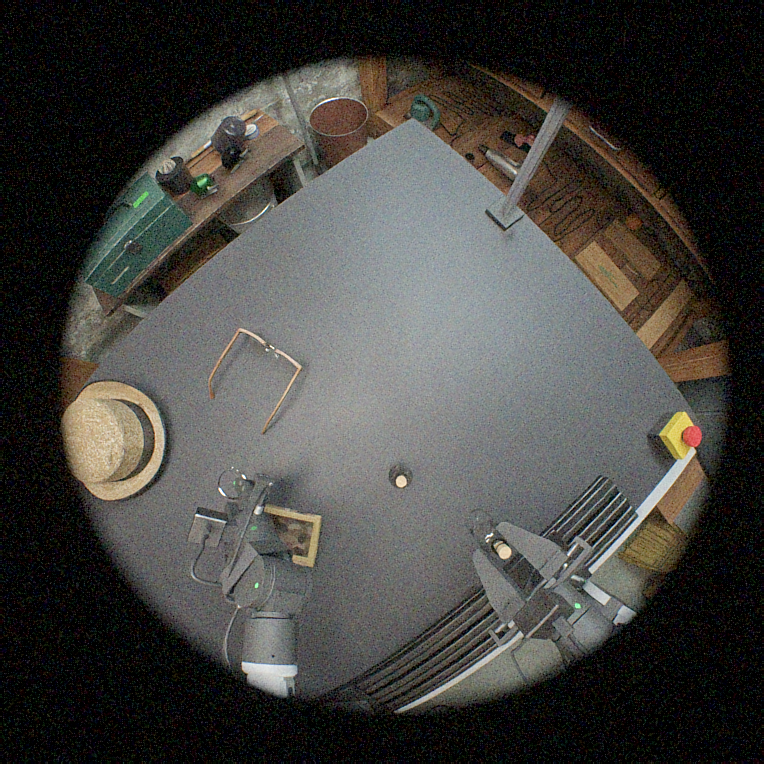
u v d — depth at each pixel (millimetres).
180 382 547
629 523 491
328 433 538
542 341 556
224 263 572
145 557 511
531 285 567
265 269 570
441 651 471
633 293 1130
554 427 539
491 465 533
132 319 1311
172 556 512
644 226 1196
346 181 590
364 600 507
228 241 1349
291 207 584
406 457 534
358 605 506
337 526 521
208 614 501
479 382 548
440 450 535
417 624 502
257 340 544
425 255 573
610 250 1169
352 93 1196
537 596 234
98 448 430
